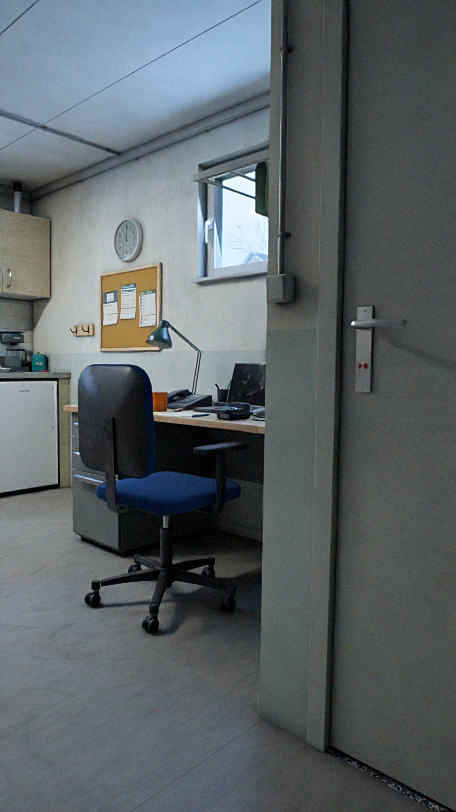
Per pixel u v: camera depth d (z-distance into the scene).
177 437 2.990
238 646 1.890
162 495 2.050
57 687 1.627
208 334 3.255
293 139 1.350
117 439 1.994
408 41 1.152
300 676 1.408
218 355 3.207
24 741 1.384
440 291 1.134
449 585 1.147
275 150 1.389
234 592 2.172
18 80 2.768
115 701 1.564
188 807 1.181
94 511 2.872
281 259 1.368
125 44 2.451
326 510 1.324
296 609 1.408
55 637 1.932
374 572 1.266
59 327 4.380
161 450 2.913
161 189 3.483
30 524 3.314
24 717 1.481
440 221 1.127
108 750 1.359
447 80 1.102
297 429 1.382
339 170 1.259
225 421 2.196
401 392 1.203
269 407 1.440
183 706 1.546
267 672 1.483
